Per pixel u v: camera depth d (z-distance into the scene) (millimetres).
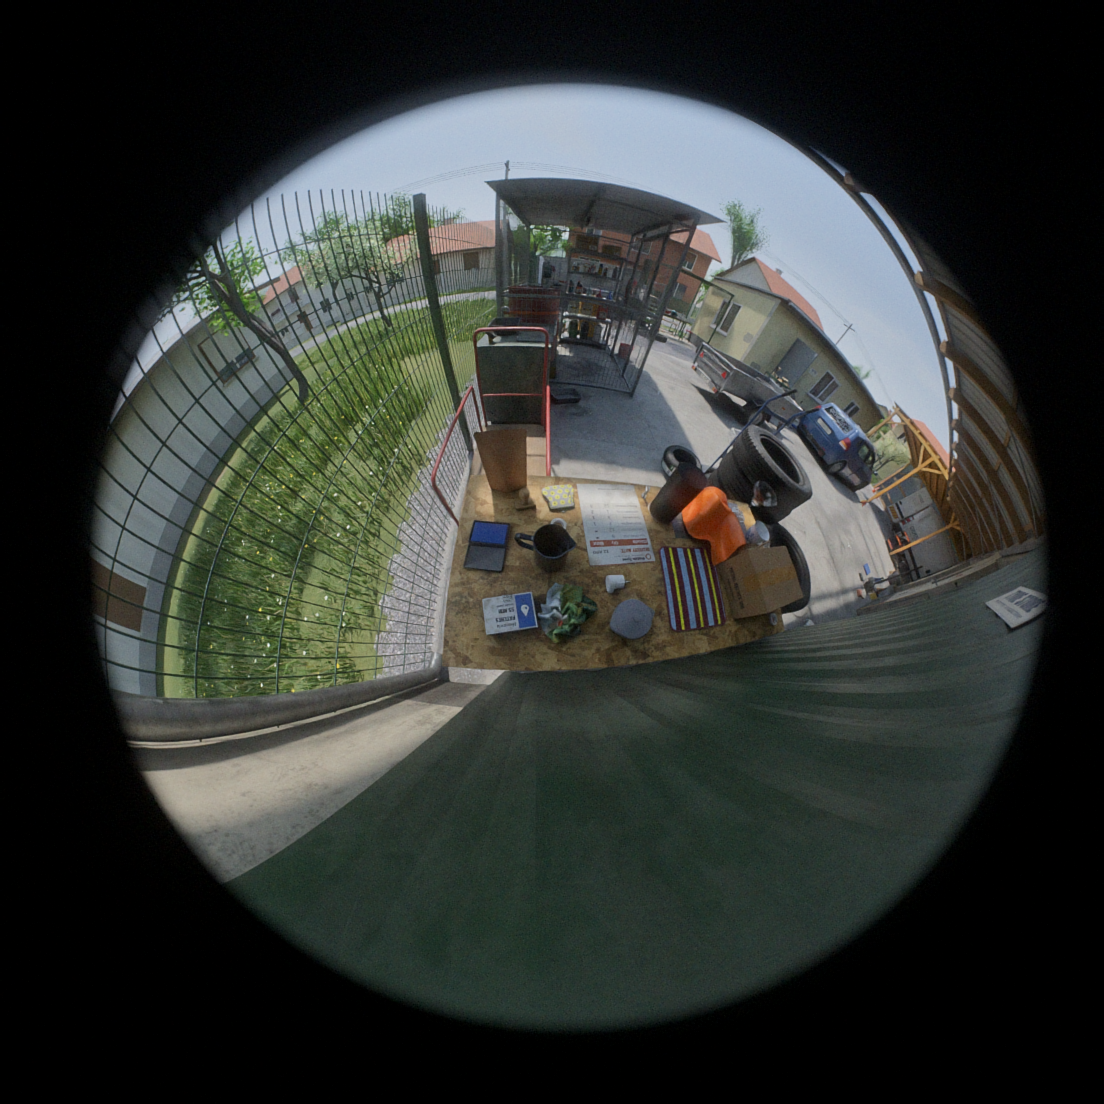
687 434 2238
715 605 598
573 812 141
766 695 363
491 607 472
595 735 356
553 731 360
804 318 1694
